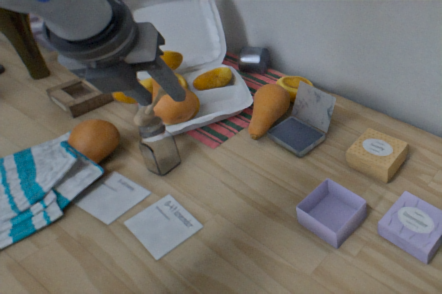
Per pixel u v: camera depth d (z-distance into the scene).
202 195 0.656
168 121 0.731
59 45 0.391
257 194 0.657
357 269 0.550
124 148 0.749
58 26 0.363
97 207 0.636
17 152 0.721
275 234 0.595
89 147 0.687
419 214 0.597
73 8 0.364
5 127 0.803
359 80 0.854
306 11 0.856
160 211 0.628
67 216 0.626
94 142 0.692
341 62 0.862
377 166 0.664
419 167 0.707
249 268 0.551
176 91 0.531
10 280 0.554
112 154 0.736
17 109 0.849
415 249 0.556
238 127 0.794
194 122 0.759
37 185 0.640
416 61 0.748
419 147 0.749
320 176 0.689
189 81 0.888
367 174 0.690
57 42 0.393
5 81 0.936
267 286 0.530
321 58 0.892
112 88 0.433
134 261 0.562
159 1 0.884
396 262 0.558
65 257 0.572
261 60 0.932
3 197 0.641
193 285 0.532
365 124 0.804
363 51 0.813
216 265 0.555
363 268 0.551
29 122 0.814
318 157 0.727
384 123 0.807
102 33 0.395
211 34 0.940
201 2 0.921
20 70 0.975
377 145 0.702
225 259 0.562
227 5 1.001
